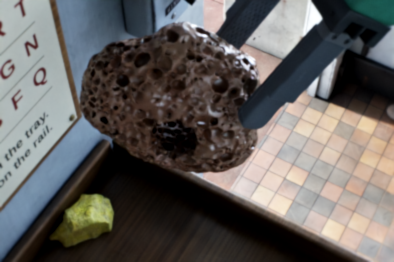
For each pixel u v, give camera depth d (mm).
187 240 690
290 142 1930
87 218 676
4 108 520
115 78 462
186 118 476
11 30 485
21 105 541
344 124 1969
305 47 427
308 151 1910
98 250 683
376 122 1974
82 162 715
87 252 681
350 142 1929
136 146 497
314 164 1882
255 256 678
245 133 502
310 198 1814
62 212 689
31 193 640
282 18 1988
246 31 502
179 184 714
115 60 465
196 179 695
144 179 736
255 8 486
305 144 1925
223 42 473
